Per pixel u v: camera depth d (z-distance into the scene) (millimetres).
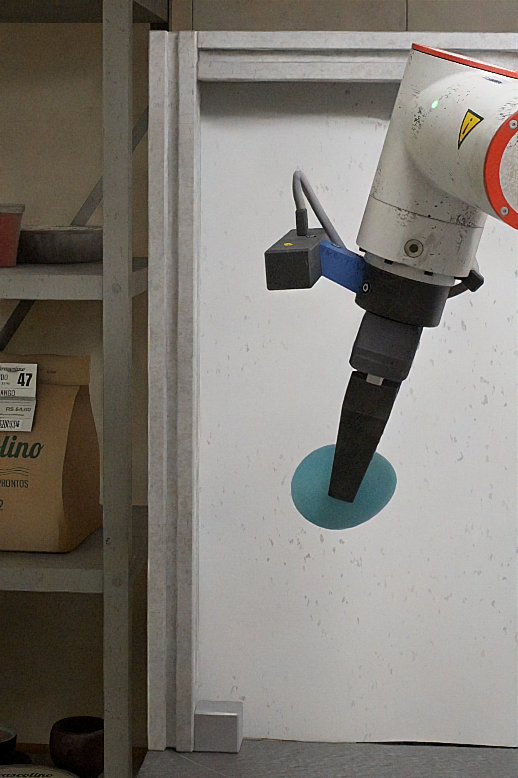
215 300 1516
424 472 1522
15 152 2492
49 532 2148
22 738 2602
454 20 2416
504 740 1543
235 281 1512
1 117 2487
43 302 2517
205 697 1561
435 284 1141
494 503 1518
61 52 2470
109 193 2018
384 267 1141
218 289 1514
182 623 1506
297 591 1538
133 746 2591
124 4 1990
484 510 1520
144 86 2467
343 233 1495
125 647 2086
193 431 1485
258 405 1523
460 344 1505
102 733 2365
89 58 2468
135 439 2532
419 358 1509
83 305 2513
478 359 1504
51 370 2207
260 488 1532
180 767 1482
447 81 1097
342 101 1481
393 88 1479
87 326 2516
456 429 1515
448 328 1504
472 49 1425
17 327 2455
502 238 1488
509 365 1501
